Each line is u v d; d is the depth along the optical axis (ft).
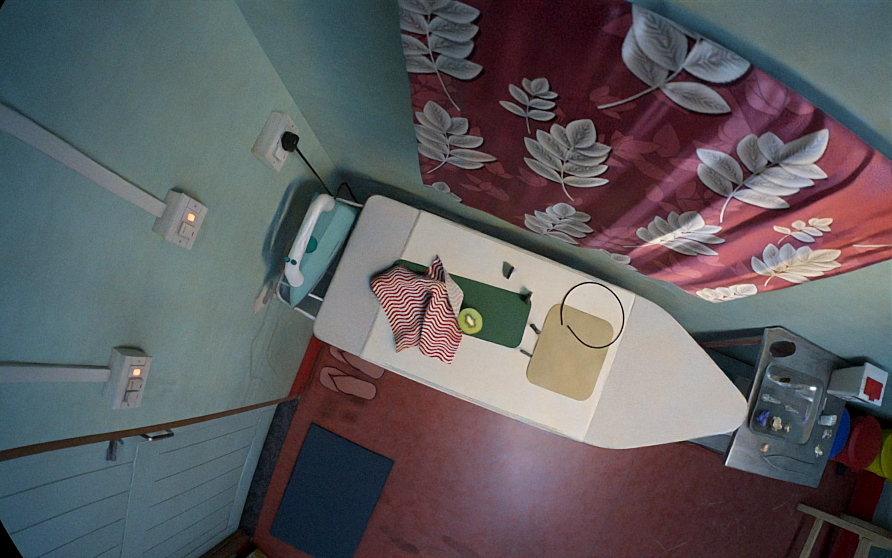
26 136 1.170
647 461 6.277
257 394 4.777
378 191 4.972
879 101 1.093
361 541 6.103
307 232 3.424
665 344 3.689
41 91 1.191
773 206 1.465
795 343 3.932
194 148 2.416
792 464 3.734
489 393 3.632
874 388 3.243
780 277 2.003
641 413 3.604
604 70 1.254
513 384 3.645
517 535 6.124
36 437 1.588
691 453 6.281
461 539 6.118
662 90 1.213
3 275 1.267
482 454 6.317
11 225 1.251
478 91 1.622
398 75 2.467
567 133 1.684
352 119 3.310
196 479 4.318
